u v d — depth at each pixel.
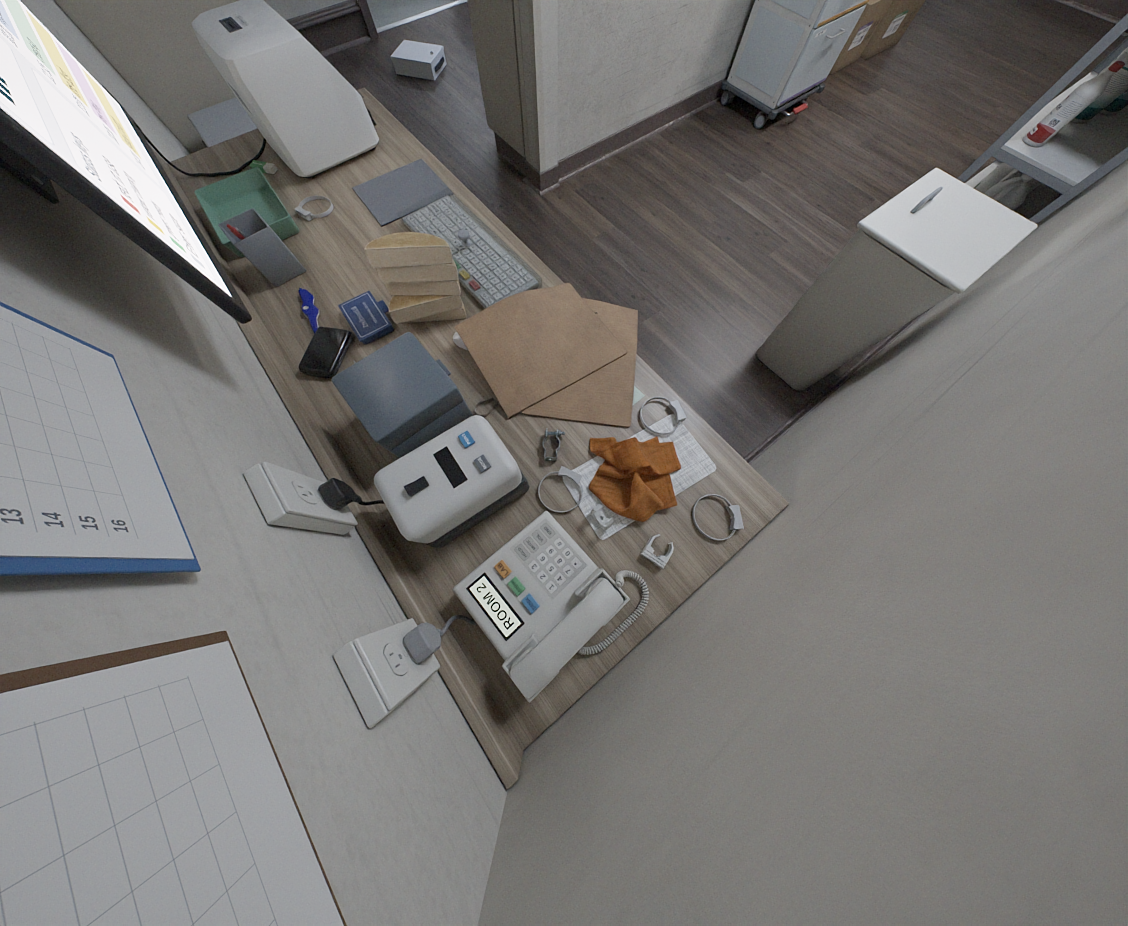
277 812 0.162
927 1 2.638
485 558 0.502
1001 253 0.903
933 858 0.115
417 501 0.401
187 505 0.248
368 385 0.482
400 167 0.794
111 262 0.367
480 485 0.409
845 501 0.405
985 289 0.970
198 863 0.129
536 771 0.362
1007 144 1.296
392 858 0.211
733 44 1.951
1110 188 0.968
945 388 0.499
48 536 0.154
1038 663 0.141
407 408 0.470
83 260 0.327
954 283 0.870
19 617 0.140
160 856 0.123
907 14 2.240
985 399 0.379
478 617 0.430
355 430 0.571
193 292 0.502
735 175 1.943
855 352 1.181
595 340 0.623
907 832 0.125
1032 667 0.141
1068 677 0.130
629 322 0.651
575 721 0.401
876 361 1.259
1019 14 2.574
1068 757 0.113
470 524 0.487
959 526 0.239
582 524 0.520
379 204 0.752
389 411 0.468
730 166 1.970
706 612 0.408
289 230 0.710
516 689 0.447
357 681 0.267
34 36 0.342
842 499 0.416
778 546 0.428
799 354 1.346
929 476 0.323
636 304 1.627
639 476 0.510
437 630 0.376
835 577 0.289
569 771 0.317
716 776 0.202
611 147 1.963
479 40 1.585
